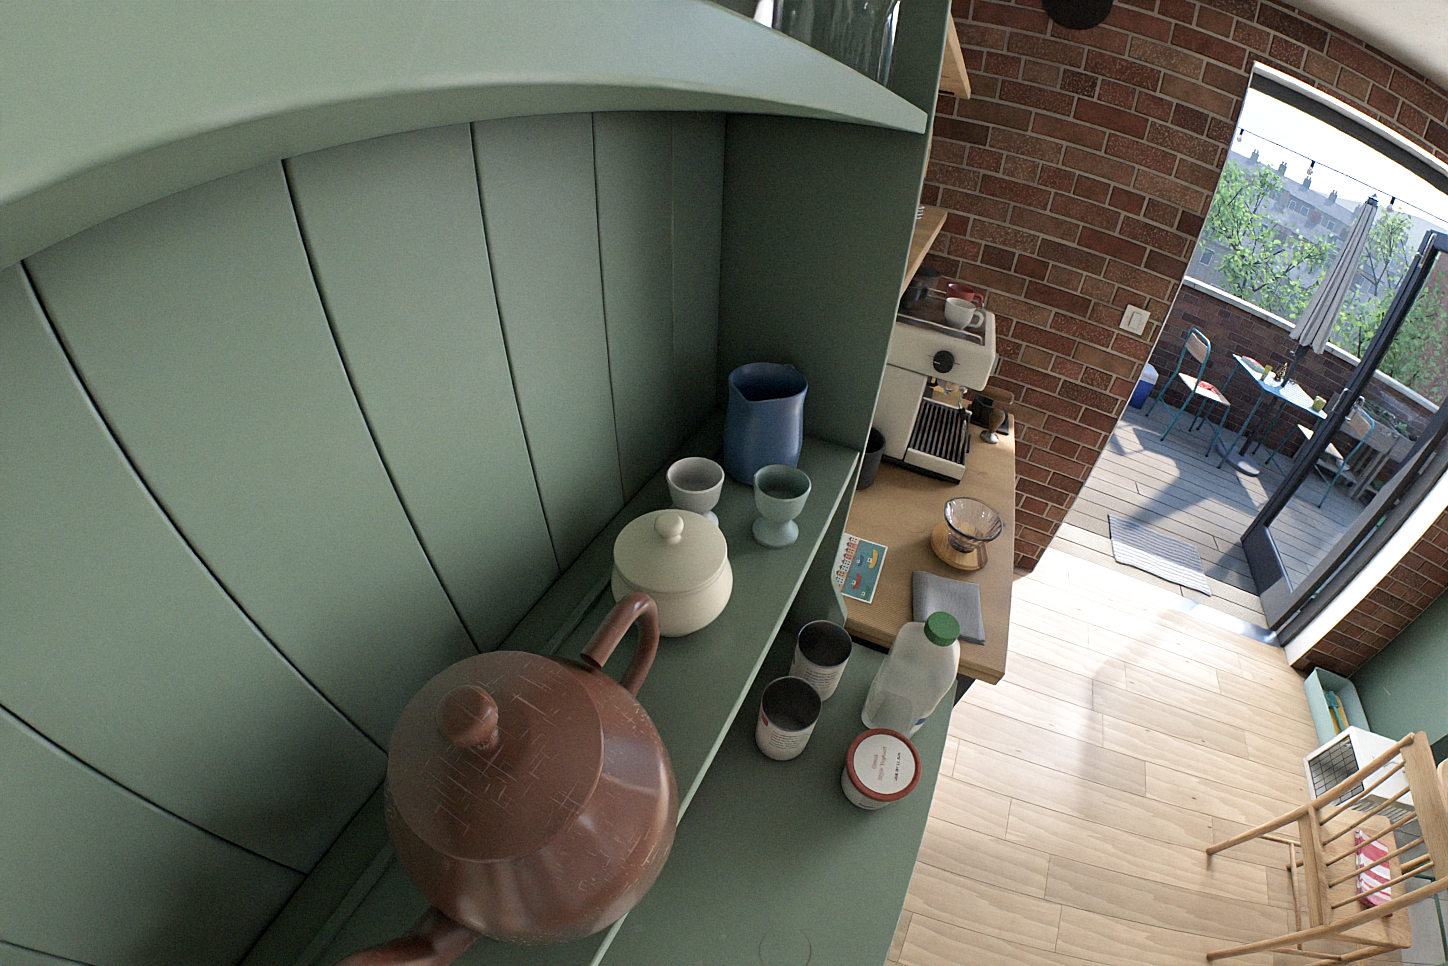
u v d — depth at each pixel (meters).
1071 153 1.157
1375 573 1.272
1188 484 2.756
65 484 0.092
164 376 0.118
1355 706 1.380
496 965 0.204
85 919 0.090
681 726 0.324
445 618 0.301
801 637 0.722
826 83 0.126
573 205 0.283
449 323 0.236
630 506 0.481
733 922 0.507
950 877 1.221
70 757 0.097
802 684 0.652
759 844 0.581
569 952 0.215
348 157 0.151
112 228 0.084
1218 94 0.832
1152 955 0.953
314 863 0.224
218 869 0.161
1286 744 1.391
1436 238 0.926
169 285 0.109
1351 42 0.515
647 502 0.486
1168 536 2.339
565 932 0.171
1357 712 1.356
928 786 0.637
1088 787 1.391
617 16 0.052
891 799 0.558
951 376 0.942
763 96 0.097
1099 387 1.546
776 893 0.534
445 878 0.159
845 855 0.570
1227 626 1.874
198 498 0.142
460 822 0.155
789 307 0.497
